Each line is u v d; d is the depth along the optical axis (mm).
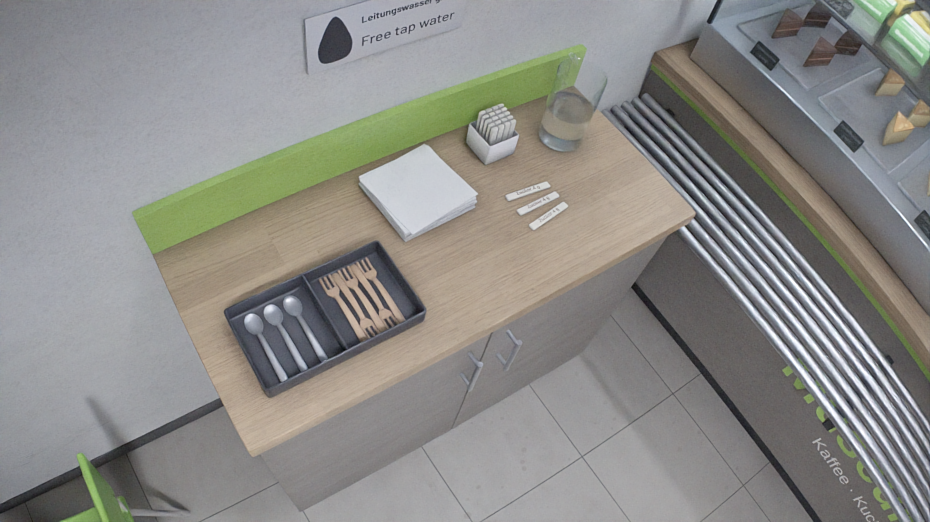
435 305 1155
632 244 1276
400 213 1212
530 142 1385
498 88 1341
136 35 782
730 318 1852
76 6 685
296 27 940
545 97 1466
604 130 1433
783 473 1960
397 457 1763
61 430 1468
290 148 1151
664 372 2142
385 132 1252
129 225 1071
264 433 999
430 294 1165
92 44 747
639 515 1876
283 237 1192
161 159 996
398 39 1080
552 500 1878
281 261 1165
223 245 1168
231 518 1737
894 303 1287
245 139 1078
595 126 1436
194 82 912
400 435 1554
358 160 1277
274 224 1204
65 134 834
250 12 867
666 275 2034
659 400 2086
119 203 1014
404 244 1214
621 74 1629
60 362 1252
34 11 647
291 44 963
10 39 652
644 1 1399
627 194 1342
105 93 825
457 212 1253
